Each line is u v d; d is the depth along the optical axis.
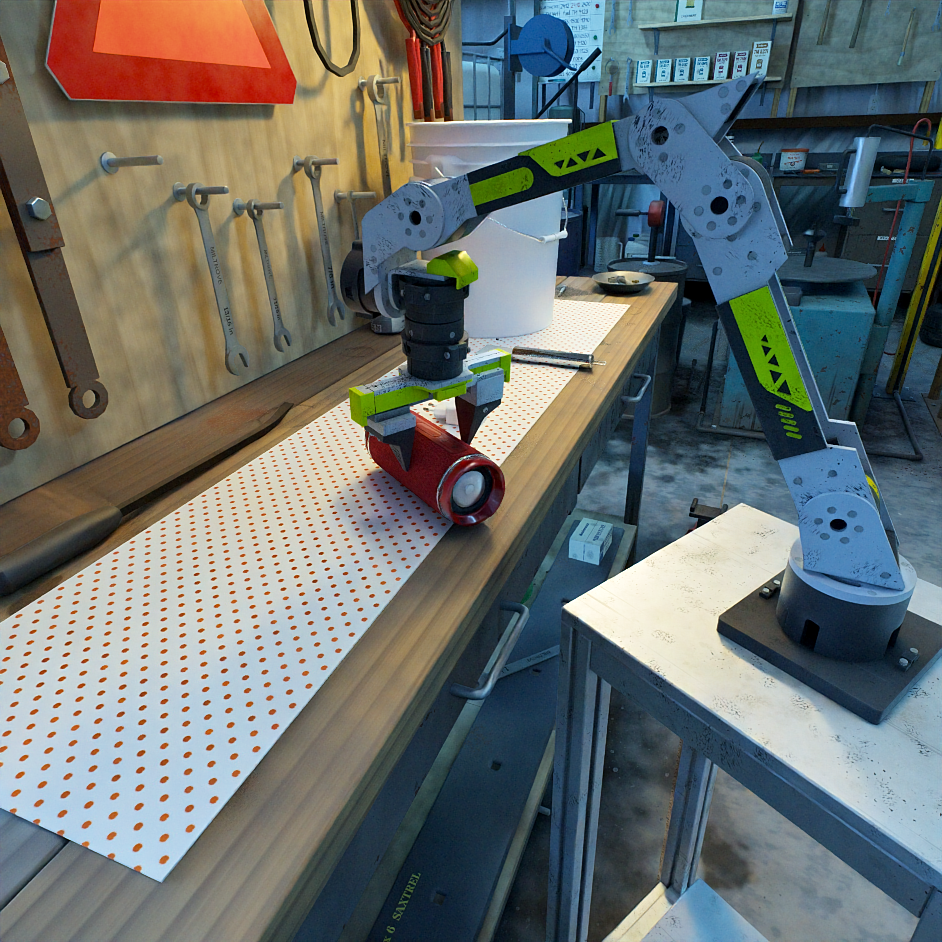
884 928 1.199
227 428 0.943
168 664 0.529
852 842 0.474
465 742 1.298
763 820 1.378
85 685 0.512
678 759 1.509
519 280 1.247
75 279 0.795
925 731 0.520
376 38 1.278
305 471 0.816
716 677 0.571
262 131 1.039
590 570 1.780
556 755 0.748
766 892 1.253
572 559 1.825
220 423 0.959
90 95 0.754
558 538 1.940
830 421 0.555
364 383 1.094
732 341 0.508
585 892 0.846
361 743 0.462
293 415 0.979
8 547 0.687
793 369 0.496
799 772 0.490
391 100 1.359
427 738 0.624
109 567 0.647
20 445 0.730
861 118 4.594
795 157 4.643
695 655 0.594
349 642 0.547
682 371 3.772
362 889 0.542
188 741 0.464
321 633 0.557
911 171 4.299
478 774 1.235
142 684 0.511
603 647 0.623
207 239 0.924
